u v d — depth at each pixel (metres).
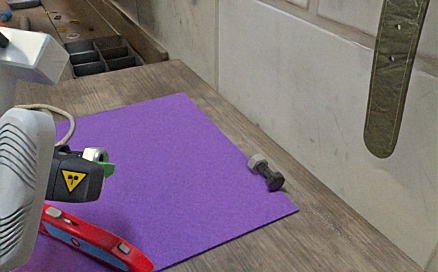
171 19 0.799
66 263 0.366
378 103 0.325
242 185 0.461
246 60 0.572
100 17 1.307
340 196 0.462
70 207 0.429
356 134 0.409
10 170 0.197
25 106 0.611
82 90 0.678
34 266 0.364
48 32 1.177
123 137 0.547
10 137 0.198
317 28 0.418
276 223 0.415
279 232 0.405
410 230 0.379
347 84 0.401
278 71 0.506
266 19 0.498
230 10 0.574
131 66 0.951
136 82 0.705
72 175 0.260
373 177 0.404
